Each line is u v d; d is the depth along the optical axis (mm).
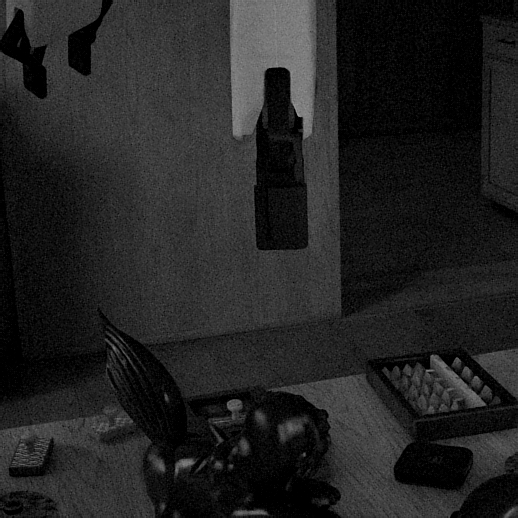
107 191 3497
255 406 951
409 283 4302
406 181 5943
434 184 5873
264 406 943
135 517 1158
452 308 4024
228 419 1352
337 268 3871
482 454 1295
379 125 7161
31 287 3486
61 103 3367
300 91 651
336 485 1227
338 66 6952
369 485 1227
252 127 654
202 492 987
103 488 1218
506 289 4222
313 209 3779
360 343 3704
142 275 3616
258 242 685
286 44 643
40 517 1150
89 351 3615
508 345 3673
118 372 1066
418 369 1478
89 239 3517
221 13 3479
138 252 3590
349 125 7088
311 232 3799
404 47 7082
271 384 3383
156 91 3470
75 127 3404
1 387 3354
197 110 3536
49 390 3336
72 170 3437
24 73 1165
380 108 7135
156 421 1041
